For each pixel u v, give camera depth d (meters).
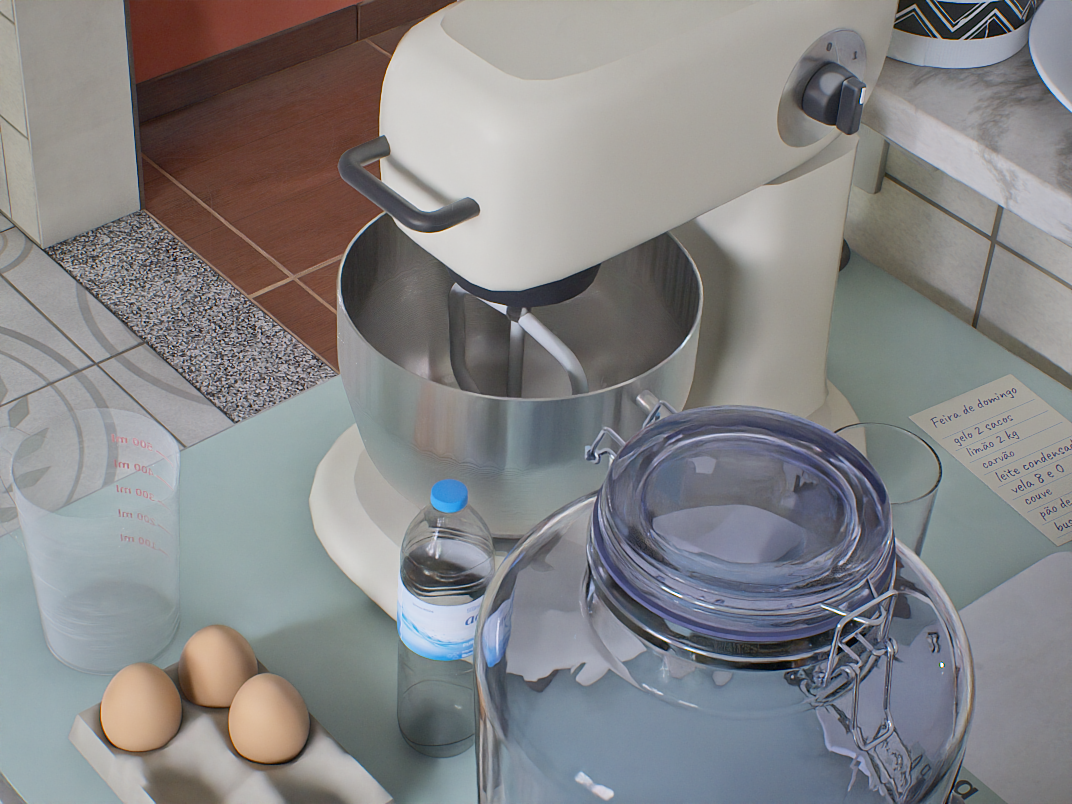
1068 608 1.251
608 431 0.881
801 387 1.328
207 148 2.964
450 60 1.058
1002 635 1.232
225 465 1.336
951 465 1.370
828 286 1.292
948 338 1.472
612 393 1.114
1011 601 1.253
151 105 2.991
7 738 1.159
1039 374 1.446
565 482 1.146
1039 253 1.440
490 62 1.051
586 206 1.078
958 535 1.321
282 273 2.754
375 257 1.232
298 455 1.346
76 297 2.693
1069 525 1.332
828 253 1.272
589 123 1.049
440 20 1.080
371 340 1.252
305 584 1.260
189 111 3.033
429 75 1.059
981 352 1.462
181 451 1.344
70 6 2.594
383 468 1.191
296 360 2.620
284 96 3.075
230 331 2.657
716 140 1.121
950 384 1.433
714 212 1.229
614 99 1.053
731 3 1.107
